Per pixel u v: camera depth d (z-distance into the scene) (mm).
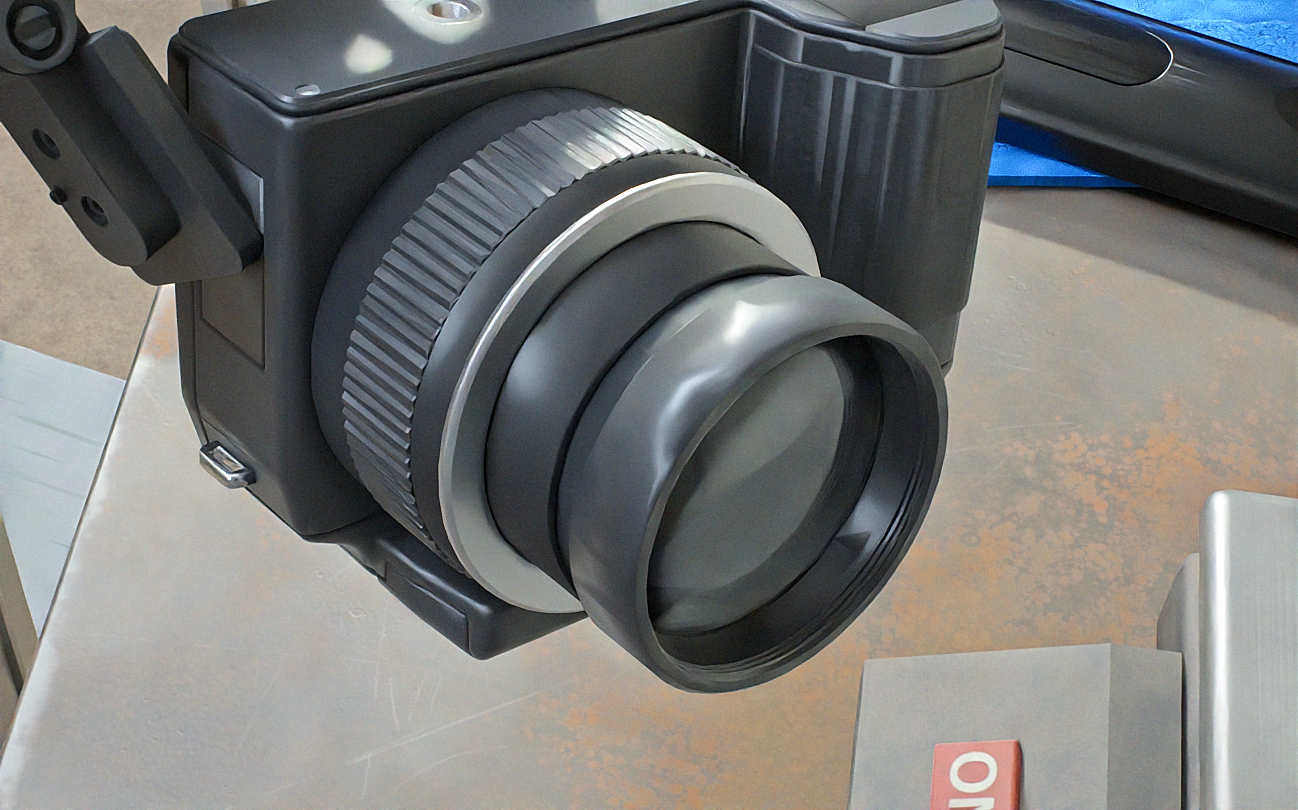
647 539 324
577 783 536
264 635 555
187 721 541
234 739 539
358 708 545
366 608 561
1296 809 477
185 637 554
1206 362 616
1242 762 483
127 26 1876
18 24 339
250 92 352
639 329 335
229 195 356
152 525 572
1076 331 620
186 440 587
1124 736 503
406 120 358
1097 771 499
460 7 380
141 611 558
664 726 546
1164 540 582
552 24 376
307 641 555
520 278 338
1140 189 651
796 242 371
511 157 353
